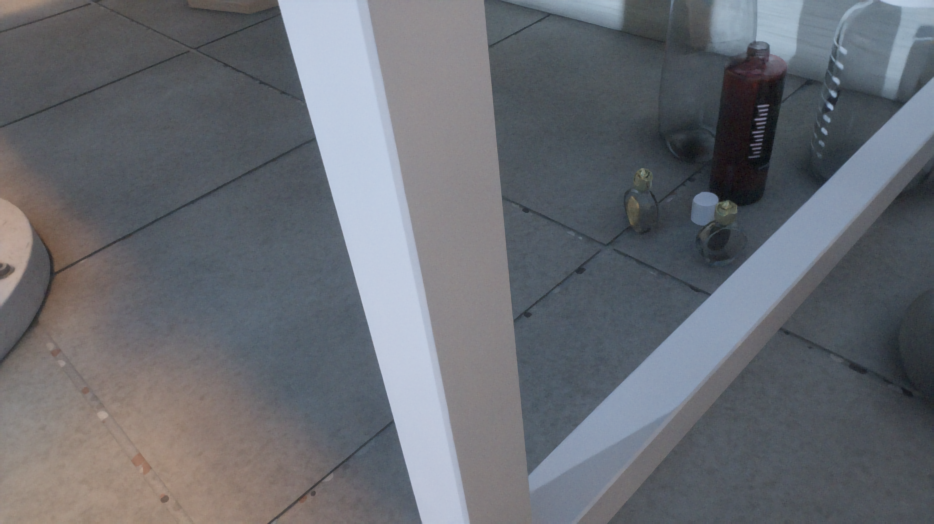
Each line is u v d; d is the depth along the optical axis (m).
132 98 1.251
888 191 0.509
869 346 0.665
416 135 0.157
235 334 0.764
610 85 1.110
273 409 0.679
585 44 1.233
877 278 0.732
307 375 0.708
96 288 0.849
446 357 0.200
